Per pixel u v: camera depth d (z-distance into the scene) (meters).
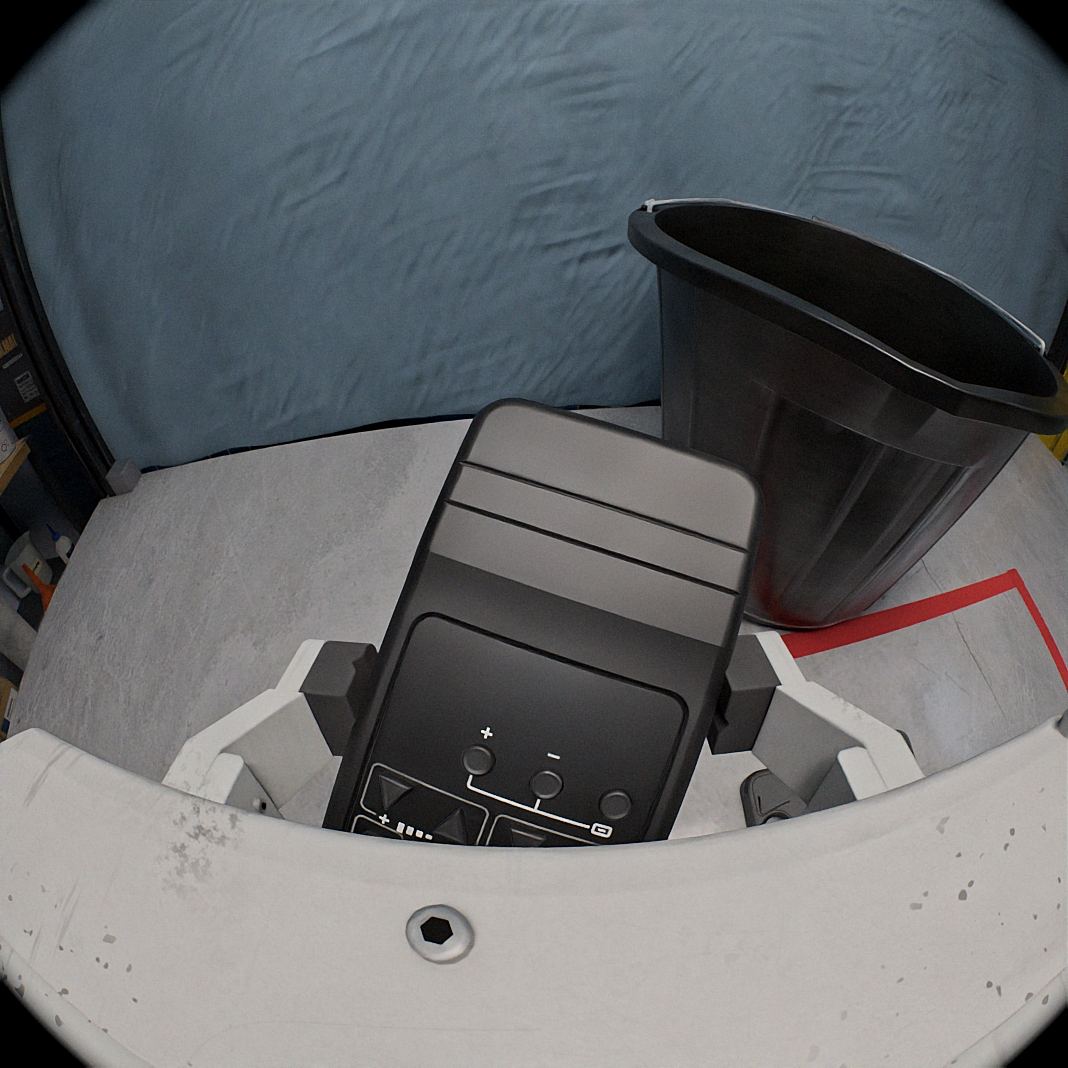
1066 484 0.504
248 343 0.440
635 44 0.261
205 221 0.324
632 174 0.367
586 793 0.073
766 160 0.351
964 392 0.126
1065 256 0.354
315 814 0.269
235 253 0.361
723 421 0.256
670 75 0.288
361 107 0.290
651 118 0.322
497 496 0.087
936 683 0.314
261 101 0.251
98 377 0.413
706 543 0.083
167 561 0.418
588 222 0.409
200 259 0.354
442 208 0.383
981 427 0.155
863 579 0.276
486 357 0.509
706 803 0.277
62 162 0.189
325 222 0.370
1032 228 0.340
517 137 0.334
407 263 0.422
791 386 0.201
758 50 0.255
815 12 0.201
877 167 0.337
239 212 0.331
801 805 0.257
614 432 0.090
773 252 0.361
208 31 0.165
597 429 0.090
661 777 0.073
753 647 0.083
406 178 0.355
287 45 0.214
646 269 0.447
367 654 0.087
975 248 0.395
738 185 0.379
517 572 0.083
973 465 0.178
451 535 0.085
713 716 0.083
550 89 0.300
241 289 0.393
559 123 0.328
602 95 0.306
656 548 0.083
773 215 0.338
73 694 0.299
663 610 0.080
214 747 0.059
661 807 0.071
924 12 0.145
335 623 0.375
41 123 0.134
